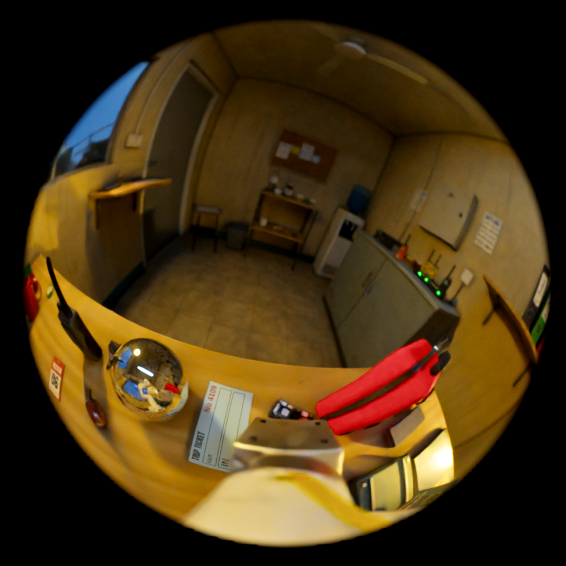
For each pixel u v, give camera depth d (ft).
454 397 1.522
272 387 0.842
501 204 0.899
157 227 4.566
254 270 6.309
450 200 2.375
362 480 0.330
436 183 2.756
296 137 5.032
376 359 2.906
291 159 5.621
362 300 3.962
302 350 4.091
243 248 7.450
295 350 4.024
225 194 6.367
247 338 3.840
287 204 6.826
